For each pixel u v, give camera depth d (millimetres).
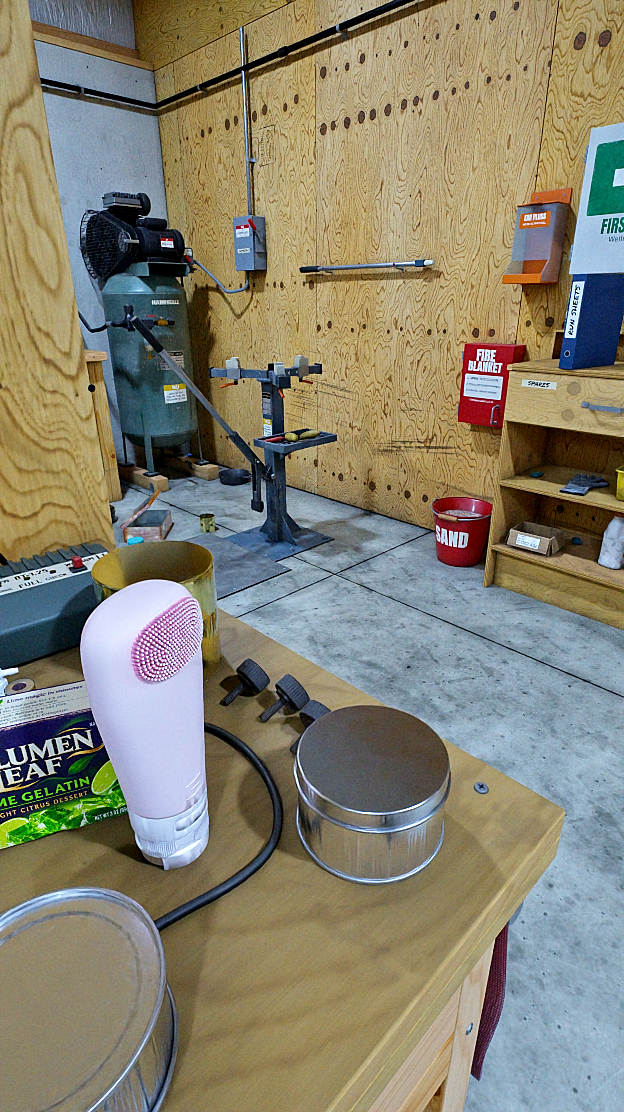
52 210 542
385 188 2721
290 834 297
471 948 258
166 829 266
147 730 236
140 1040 175
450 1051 367
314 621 2265
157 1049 184
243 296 3642
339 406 3333
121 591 240
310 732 300
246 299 3631
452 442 2865
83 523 652
